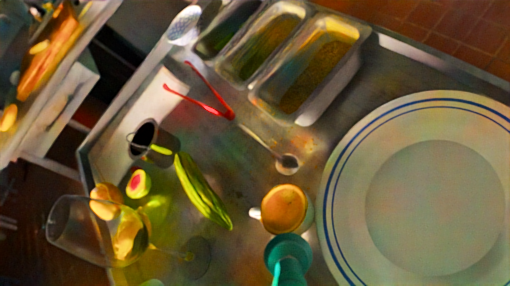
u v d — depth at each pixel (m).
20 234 3.101
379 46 0.471
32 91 1.340
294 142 0.491
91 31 1.218
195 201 0.510
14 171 4.054
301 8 0.510
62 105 1.320
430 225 0.288
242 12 0.655
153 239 0.580
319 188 0.355
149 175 0.666
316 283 0.383
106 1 1.206
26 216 3.173
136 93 0.850
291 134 0.500
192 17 0.804
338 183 0.349
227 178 0.538
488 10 1.234
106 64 2.231
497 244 0.244
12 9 3.824
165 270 0.532
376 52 0.470
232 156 0.552
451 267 0.261
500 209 0.255
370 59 0.471
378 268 0.293
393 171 0.331
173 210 0.581
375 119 0.350
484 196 0.268
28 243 2.888
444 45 1.305
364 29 0.417
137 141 0.637
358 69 0.461
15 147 1.281
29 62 1.485
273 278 0.418
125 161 0.721
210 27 0.644
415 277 0.274
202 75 0.678
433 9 1.406
